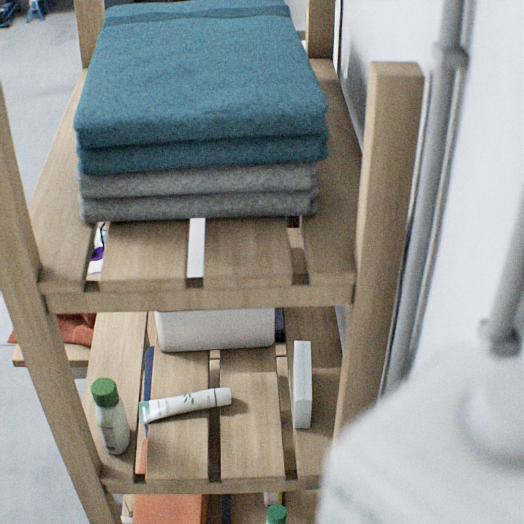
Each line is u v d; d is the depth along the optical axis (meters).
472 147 0.455
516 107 0.371
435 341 0.568
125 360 1.019
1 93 0.531
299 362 0.936
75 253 0.670
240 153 0.657
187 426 0.929
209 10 0.845
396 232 0.619
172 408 0.934
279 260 0.662
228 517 1.373
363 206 0.605
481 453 0.200
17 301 0.649
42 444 2.258
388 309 0.680
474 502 0.188
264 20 0.821
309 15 0.973
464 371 0.227
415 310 0.603
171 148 0.650
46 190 0.755
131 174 0.670
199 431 0.923
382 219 0.608
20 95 4.277
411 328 0.618
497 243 0.417
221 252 0.671
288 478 0.886
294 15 1.111
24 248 0.608
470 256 0.471
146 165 0.654
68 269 0.652
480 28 0.416
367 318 0.687
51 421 0.774
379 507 0.196
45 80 4.435
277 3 0.872
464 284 0.487
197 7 0.862
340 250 0.674
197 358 1.023
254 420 0.938
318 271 0.650
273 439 0.914
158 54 0.735
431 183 0.516
